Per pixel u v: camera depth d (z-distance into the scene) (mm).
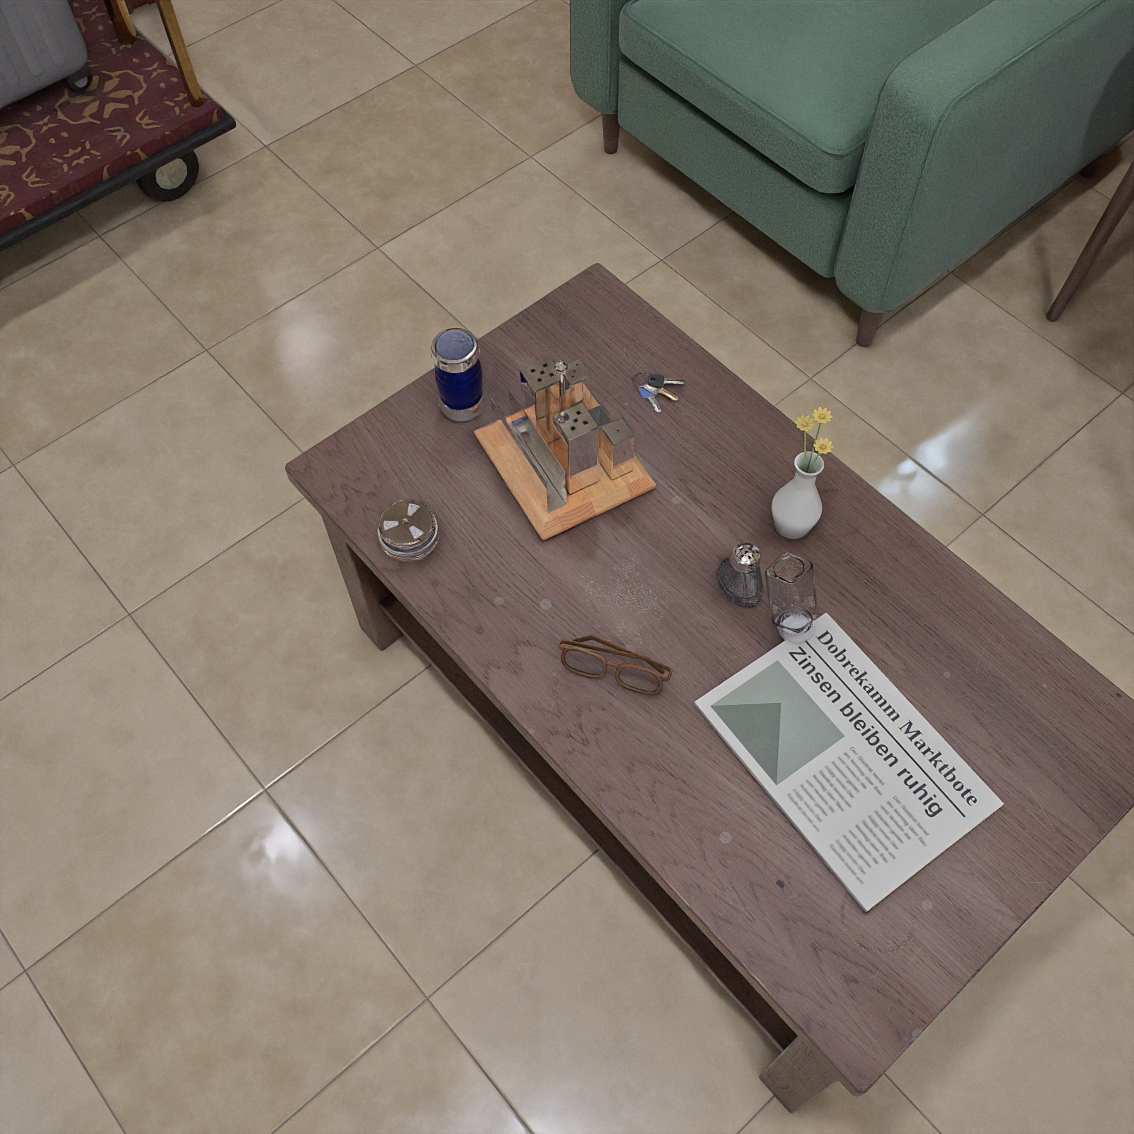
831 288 2282
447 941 1659
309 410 2140
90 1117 1547
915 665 1374
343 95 2583
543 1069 1573
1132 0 1835
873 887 1235
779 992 1190
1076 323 2232
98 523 2020
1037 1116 1539
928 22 2006
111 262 2332
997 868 1252
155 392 2164
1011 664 1374
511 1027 1600
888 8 2031
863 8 2035
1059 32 1759
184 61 2180
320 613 1927
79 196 2182
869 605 1415
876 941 1215
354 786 1776
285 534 2005
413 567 1447
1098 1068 1568
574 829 1739
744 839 1271
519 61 2637
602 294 1674
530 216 2388
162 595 1947
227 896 1693
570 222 2379
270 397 2156
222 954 1652
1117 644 1887
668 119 2178
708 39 2007
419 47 2665
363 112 2554
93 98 2279
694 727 1337
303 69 2629
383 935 1663
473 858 1718
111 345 2223
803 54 1982
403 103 2568
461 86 2595
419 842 1731
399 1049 1587
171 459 2087
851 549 1455
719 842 1269
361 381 2174
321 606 1934
